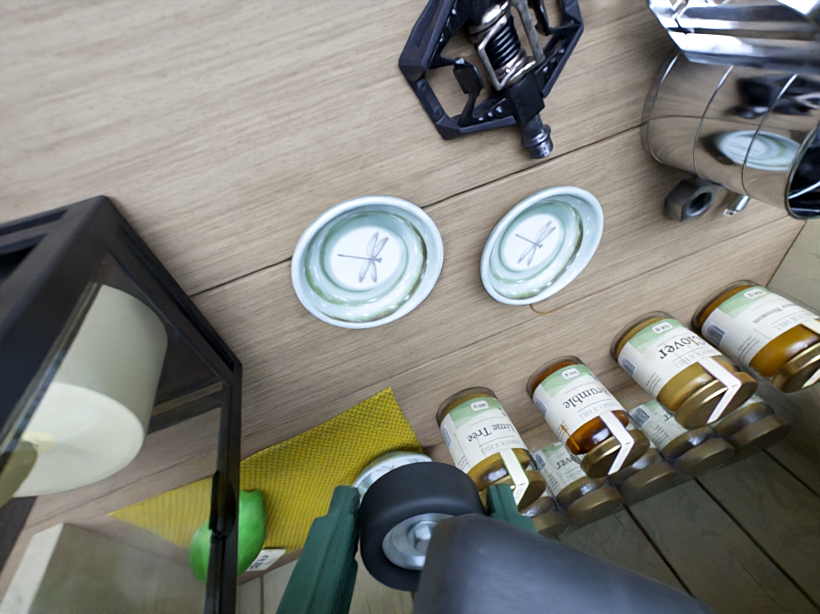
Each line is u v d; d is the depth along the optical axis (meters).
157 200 0.197
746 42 0.199
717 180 0.233
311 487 0.418
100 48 0.157
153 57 0.163
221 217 0.212
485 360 0.372
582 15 0.204
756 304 0.392
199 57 0.167
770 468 0.486
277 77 0.180
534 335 0.371
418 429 0.414
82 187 0.184
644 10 0.213
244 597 0.517
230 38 0.167
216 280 0.235
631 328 0.417
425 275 0.259
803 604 0.402
